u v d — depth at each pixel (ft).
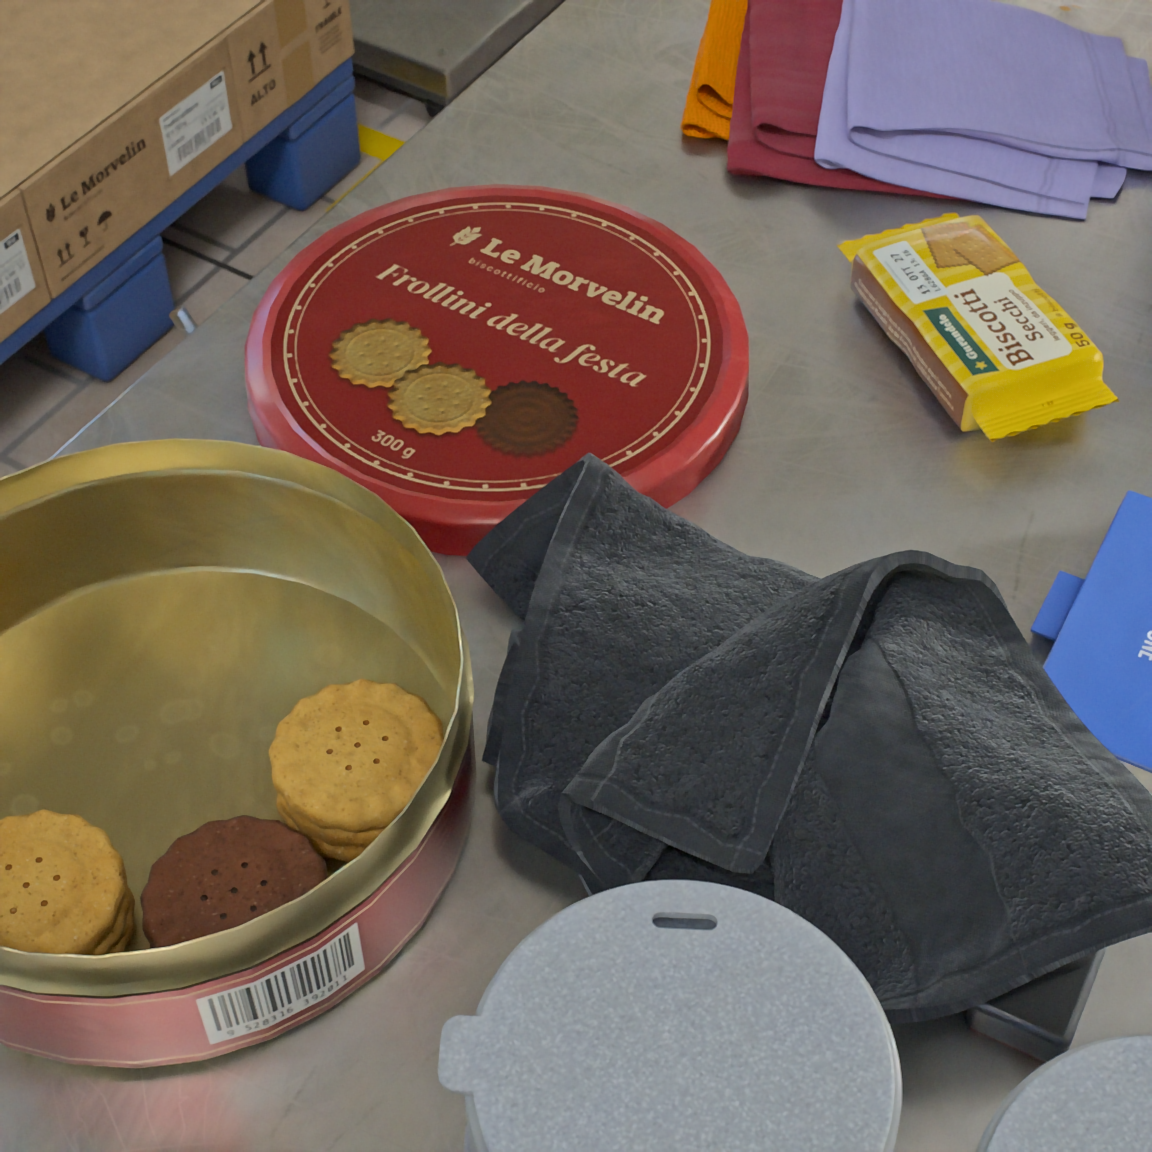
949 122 2.509
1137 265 2.432
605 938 1.252
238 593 2.039
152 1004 1.573
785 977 1.234
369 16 7.315
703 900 1.272
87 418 6.224
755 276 2.409
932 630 1.829
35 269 5.741
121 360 6.327
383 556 1.934
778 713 1.729
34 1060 1.676
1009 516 2.132
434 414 2.151
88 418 6.224
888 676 1.748
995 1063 1.683
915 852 1.646
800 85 2.590
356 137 7.048
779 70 2.595
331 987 1.672
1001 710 1.748
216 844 1.726
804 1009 1.218
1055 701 1.766
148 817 1.845
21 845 1.719
